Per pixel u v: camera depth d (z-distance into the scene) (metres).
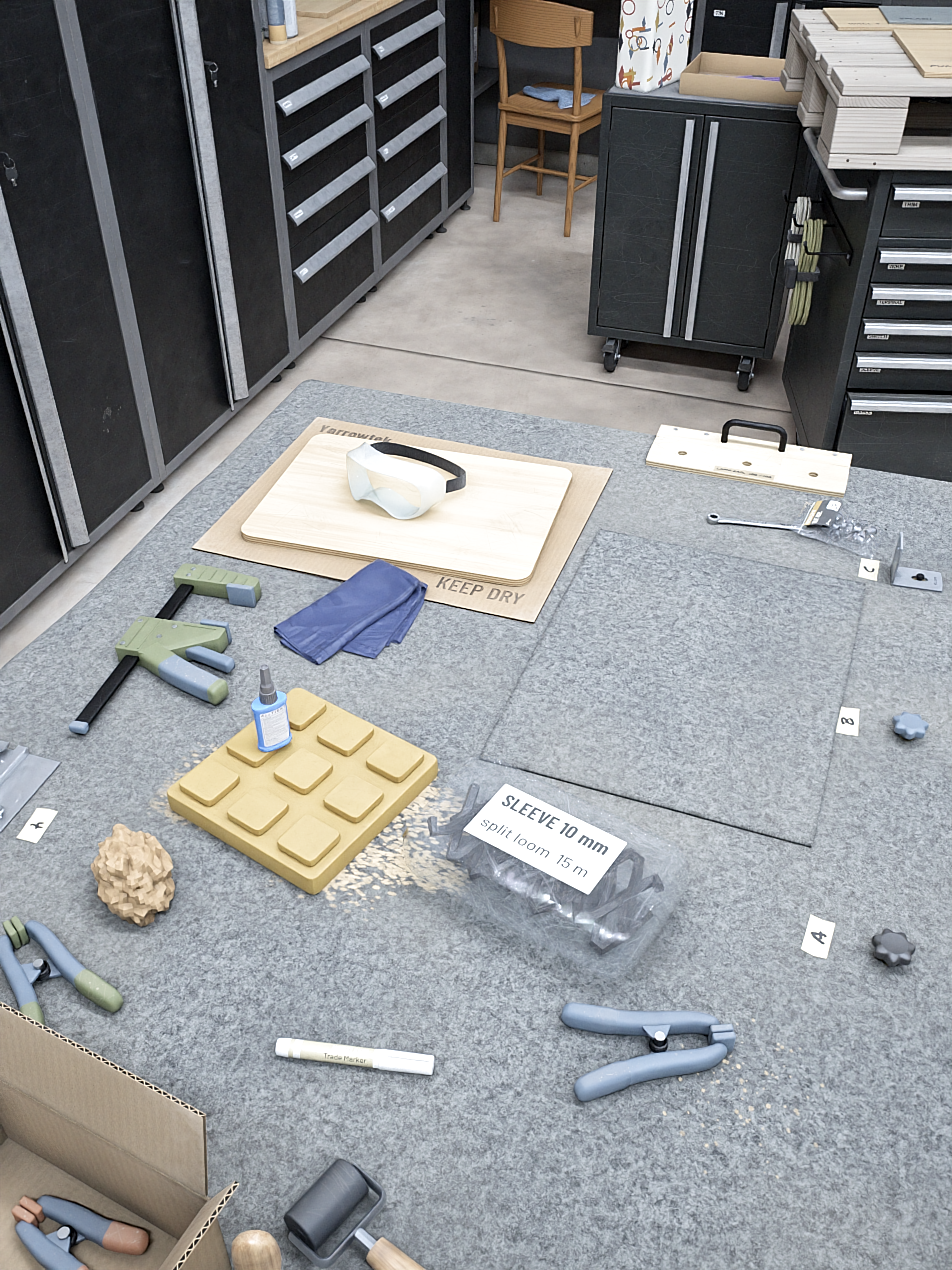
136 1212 0.919
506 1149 0.969
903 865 1.202
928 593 1.563
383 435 1.884
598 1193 0.941
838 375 2.771
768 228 3.383
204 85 2.940
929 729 1.359
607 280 3.626
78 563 2.995
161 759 1.320
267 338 3.576
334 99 3.658
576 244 4.715
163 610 1.508
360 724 1.312
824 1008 1.072
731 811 1.253
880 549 1.643
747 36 4.280
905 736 1.328
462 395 3.709
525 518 1.674
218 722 1.368
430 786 1.288
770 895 1.172
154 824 1.245
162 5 2.764
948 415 2.786
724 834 1.234
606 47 5.011
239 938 1.131
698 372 3.834
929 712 1.382
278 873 1.187
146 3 2.708
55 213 2.565
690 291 3.565
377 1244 0.885
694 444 1.854
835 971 1.103
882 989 1.088
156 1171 0.842
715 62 3.436
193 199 3.049
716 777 1.291
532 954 1.117
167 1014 1.067
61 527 2.823
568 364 3.880
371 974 1.100
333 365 3.873
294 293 3.679
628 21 3.226
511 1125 0.985
